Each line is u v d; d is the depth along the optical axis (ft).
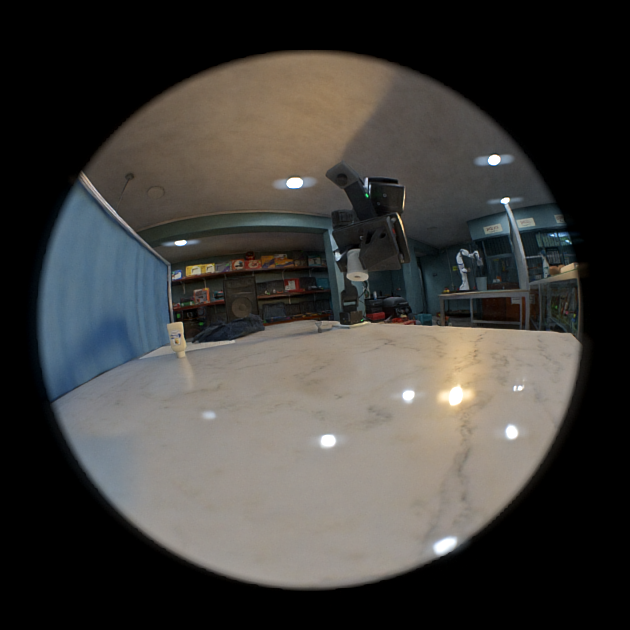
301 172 4.890
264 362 1.358
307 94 1.273
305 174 5.042
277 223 7.774
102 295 1.020
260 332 3.557
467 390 0.447
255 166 4.098
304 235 10.598
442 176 3.932
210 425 0.506
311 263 12.761
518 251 2.809
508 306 5.637
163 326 3.306
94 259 0.752
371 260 0.546
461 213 6.582
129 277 1.739
